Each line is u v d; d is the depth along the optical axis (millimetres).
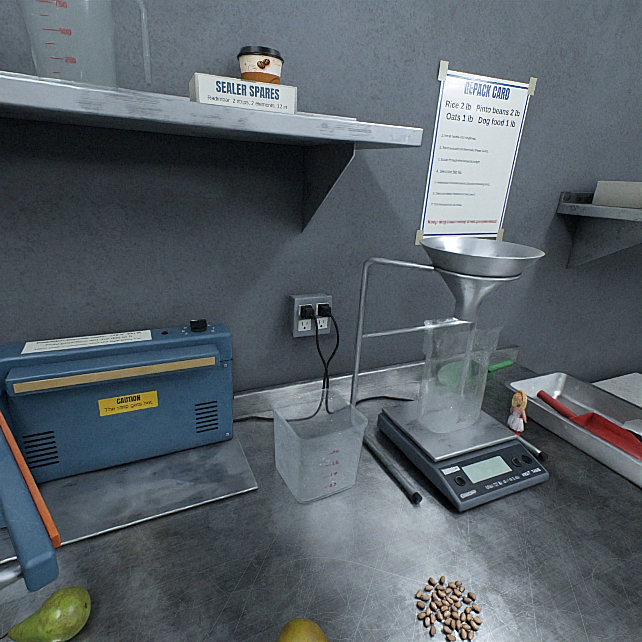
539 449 972
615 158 1349
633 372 1871
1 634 550
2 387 695
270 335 1034
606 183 1230
